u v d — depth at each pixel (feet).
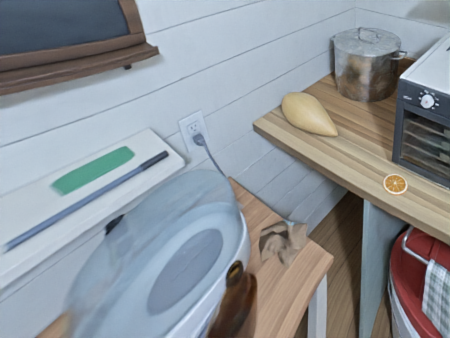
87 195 1.802
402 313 3.197
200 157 2.722
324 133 2.995
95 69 1.699
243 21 2.822
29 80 1.588
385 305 4.019
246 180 3.323
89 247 2.279
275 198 3.857
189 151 2.586
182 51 2.365
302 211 4.507
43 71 1.684
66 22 1.759
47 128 1.888
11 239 1.713
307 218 4.686
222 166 2.978
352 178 2.575
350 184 2.549
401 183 2.516
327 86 3.922
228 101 2.884
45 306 2.287
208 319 1.993
